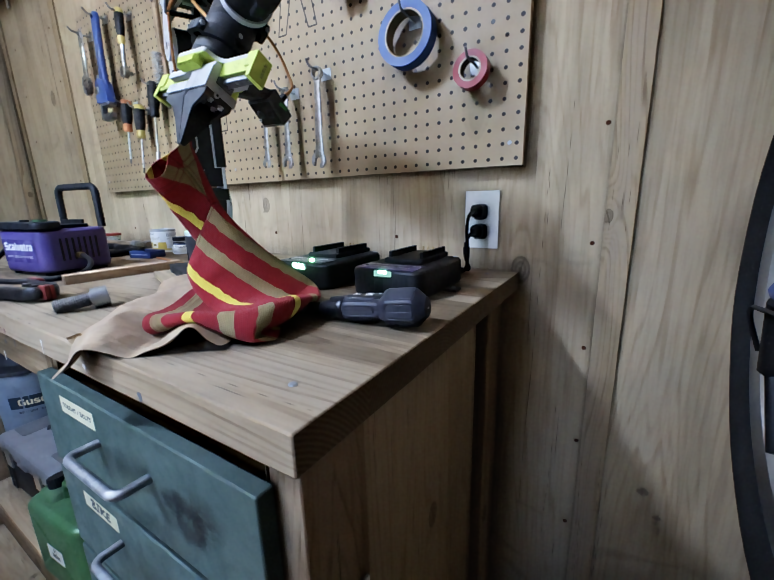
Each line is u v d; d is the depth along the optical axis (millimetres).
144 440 389
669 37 563
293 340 407
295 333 429
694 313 619
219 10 441
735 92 539
